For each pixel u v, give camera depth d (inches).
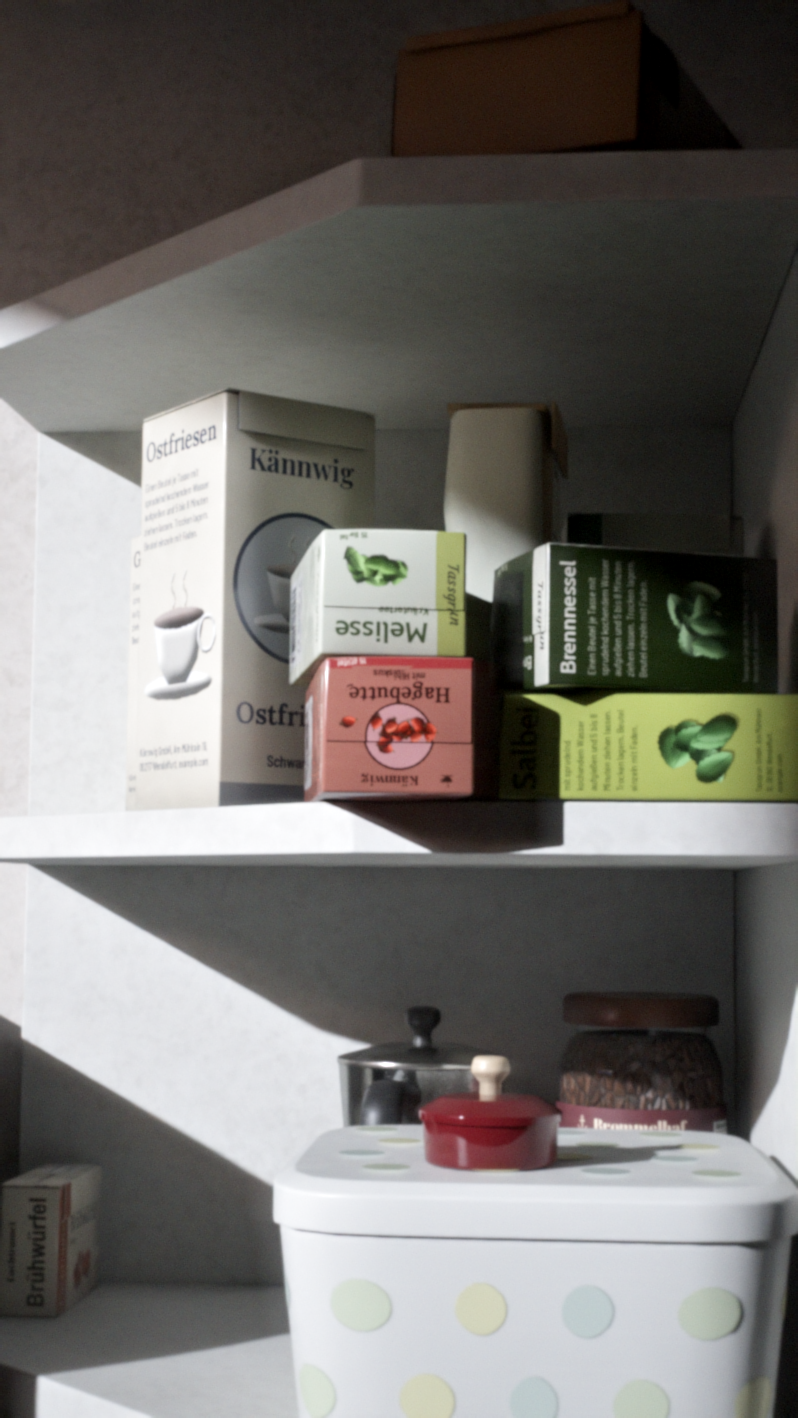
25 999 41.00
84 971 40.95
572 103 28.46
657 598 27.34
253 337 34.74
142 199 43.36
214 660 30.93
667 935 40.05
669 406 39.31
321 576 26.78
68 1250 37.52
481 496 30.51
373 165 28.14
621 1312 26.75
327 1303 27.20
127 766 35.99
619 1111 35.76
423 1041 37.85
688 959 39.97
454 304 32.69
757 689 27.70
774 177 27.65
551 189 27.89
